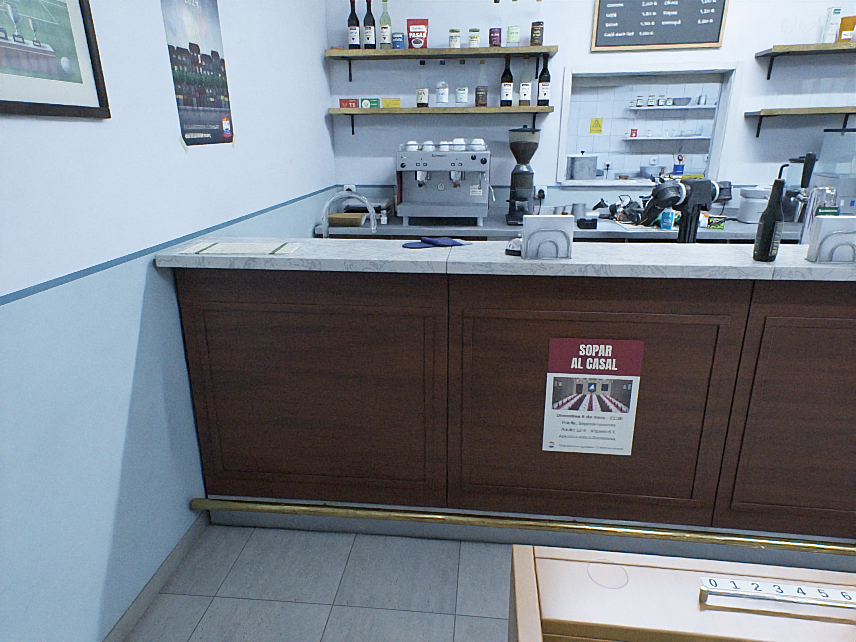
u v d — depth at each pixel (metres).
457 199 3.592
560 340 1.851
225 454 2.134
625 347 1.836
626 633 0.689
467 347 1.893
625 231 3.266
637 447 1.949
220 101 2.259
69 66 1.451
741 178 3.702
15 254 1.313
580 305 1.815
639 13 3.462
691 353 1.826
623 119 7.010
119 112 1.658
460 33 3.606
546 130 3.730
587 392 1.898
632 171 7.185
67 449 1.491
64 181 1.454
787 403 1.845
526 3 3.518
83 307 1.530
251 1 2.534
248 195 2.539
